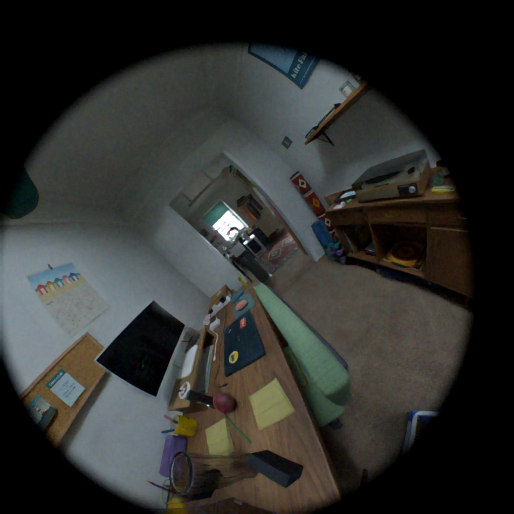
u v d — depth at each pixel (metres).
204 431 0.271
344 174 0.641
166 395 0.446
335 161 0.606
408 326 0.333
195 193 2.841
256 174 1.158
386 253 0.598
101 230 0.763
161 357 0.465
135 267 0.926
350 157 0.467
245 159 1.077
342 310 0.859
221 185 3.565
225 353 0.545
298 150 0.791
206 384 0.463
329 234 1.318
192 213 3.866
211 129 0.877
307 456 0.090
